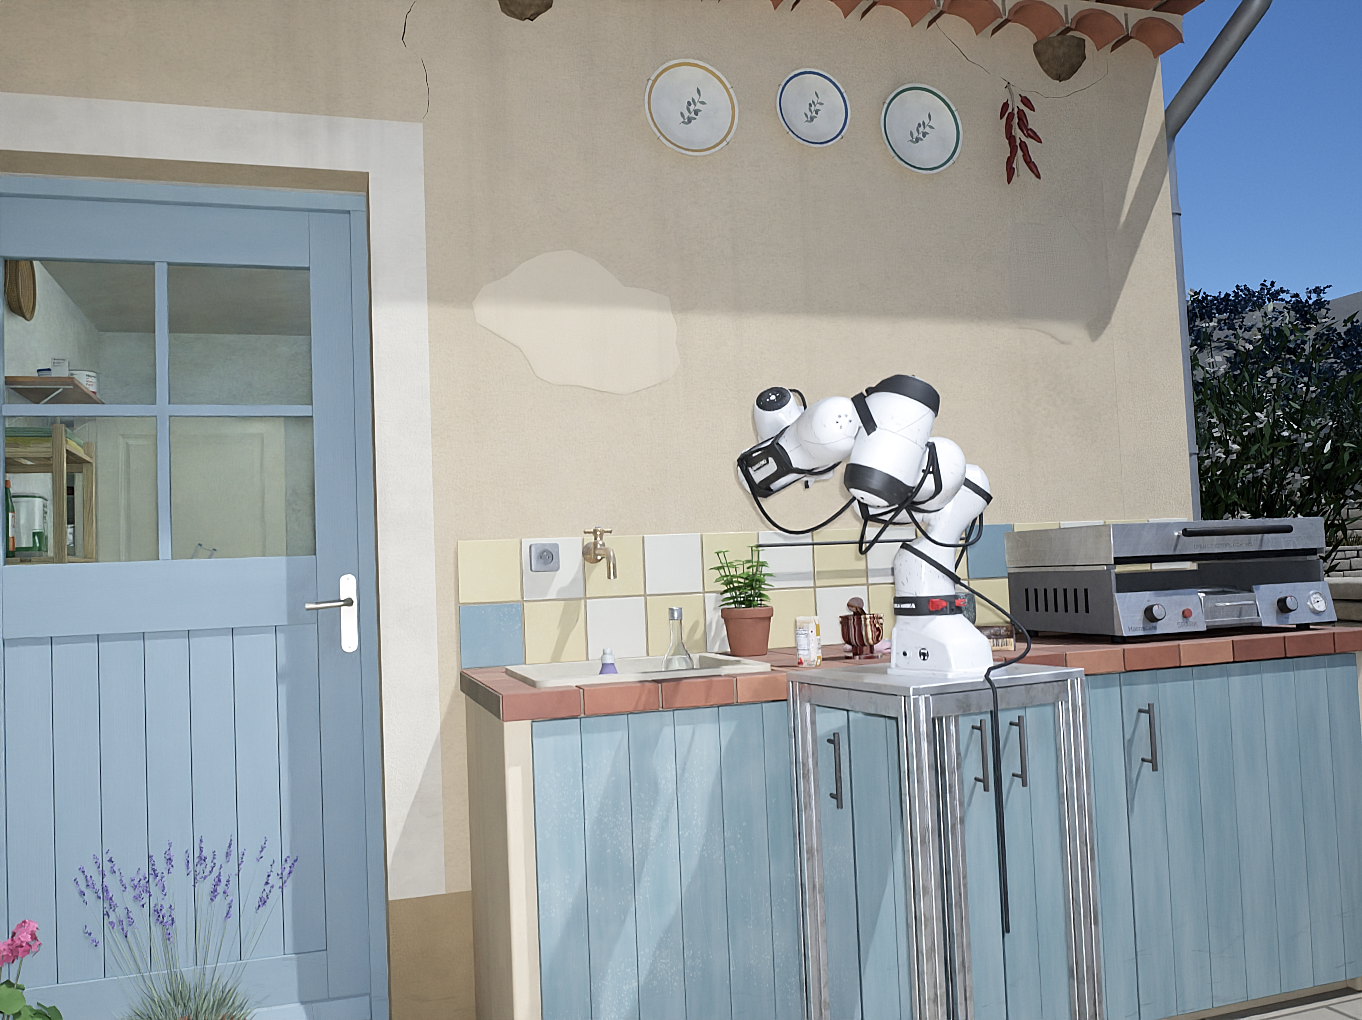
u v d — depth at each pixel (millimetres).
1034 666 2087
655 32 2939
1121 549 2624
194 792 2682
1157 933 2507
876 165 3114
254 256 2797
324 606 2730
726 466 2919
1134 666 2515
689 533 2876
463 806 2659
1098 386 3293
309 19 2670
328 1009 2718
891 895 2313
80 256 2675
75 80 2503
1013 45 3282
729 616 2727
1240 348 6956
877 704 1925
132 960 2617
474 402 2730
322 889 2756
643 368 2865
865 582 3007
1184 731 2564
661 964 2156
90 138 2504
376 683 2785
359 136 2687
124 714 2647
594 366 2826
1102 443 3284
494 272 2767
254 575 2748
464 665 2671
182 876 2662
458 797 2657
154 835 2650
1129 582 3128
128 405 2692
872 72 3130
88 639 2634
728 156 2979
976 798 2388
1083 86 3349
